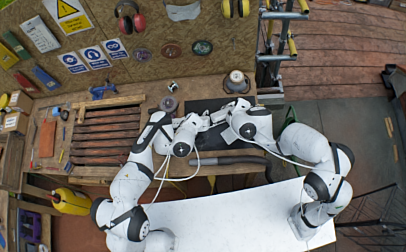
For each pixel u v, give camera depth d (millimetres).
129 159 814
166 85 1563
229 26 1164
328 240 1159
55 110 1565
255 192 1336
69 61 1318
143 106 1523
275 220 1258
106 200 739
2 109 1638
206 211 1327
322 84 2320
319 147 698
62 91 1634
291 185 1323
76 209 1840
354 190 1868
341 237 1724
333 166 682
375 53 2400
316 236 1182
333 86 2295
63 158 1450
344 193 688
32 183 2239
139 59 1311
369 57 2386
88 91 1633
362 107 2165
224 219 1297
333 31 2580
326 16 2687
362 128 2081
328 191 667
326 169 679
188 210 1340
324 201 716
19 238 1852
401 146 1897
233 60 1424
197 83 1541
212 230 1280
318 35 2572
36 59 1249
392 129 1994
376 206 1764
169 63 1433
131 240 681
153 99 1534
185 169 1338
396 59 2335
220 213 1314
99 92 1605
